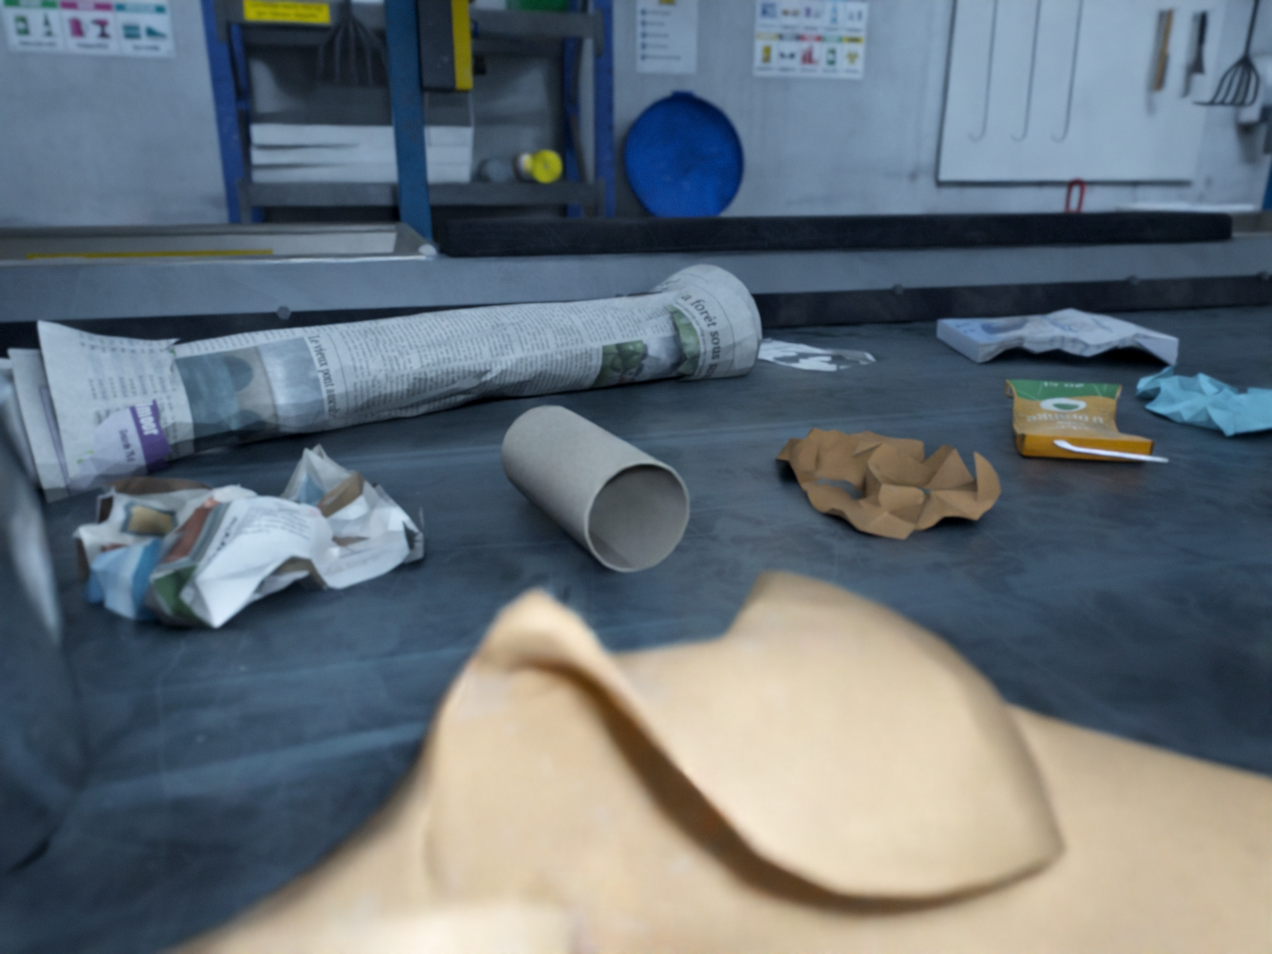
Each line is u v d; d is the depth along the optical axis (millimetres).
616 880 192
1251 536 392
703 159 3099
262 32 2659
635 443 526
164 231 1224
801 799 159
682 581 349
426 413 590
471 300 843
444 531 397
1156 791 198
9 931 188
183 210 2765
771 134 3206
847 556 371
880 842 159
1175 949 173
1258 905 177
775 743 166
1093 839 193
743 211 3262
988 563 365
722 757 160
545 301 850
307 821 220
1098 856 190
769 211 3289
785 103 3187
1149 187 3715
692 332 657
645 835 201
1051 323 777
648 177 3052
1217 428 555
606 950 178
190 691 275
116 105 2636
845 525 404
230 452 509
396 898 161
